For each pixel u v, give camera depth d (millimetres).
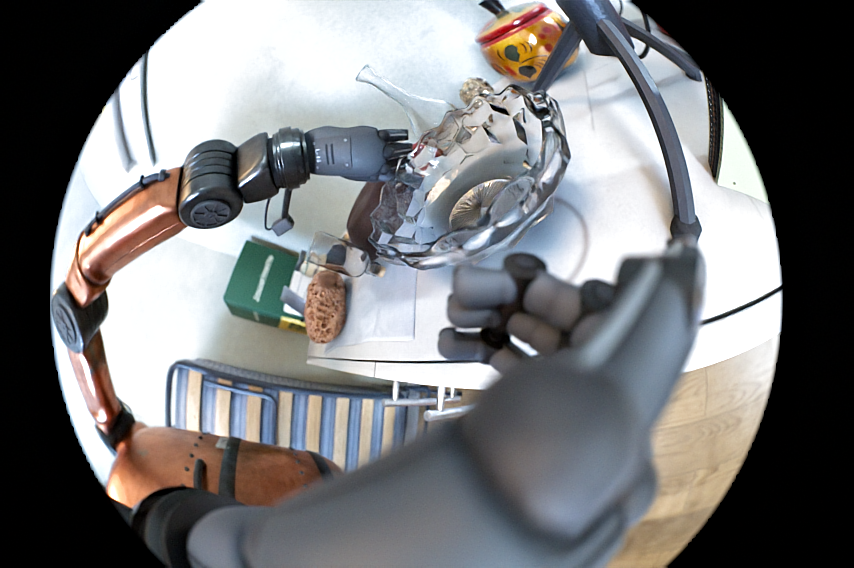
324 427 603
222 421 384
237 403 445
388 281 255
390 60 182
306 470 206
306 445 531
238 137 265
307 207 509
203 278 645
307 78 192
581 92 88
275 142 123
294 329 813
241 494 109
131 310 346
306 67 172
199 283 629
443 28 126
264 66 143
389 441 723
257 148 119
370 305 278
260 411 476
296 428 542
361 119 285
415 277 209
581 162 93
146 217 70
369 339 252
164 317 481
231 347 687
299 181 161
